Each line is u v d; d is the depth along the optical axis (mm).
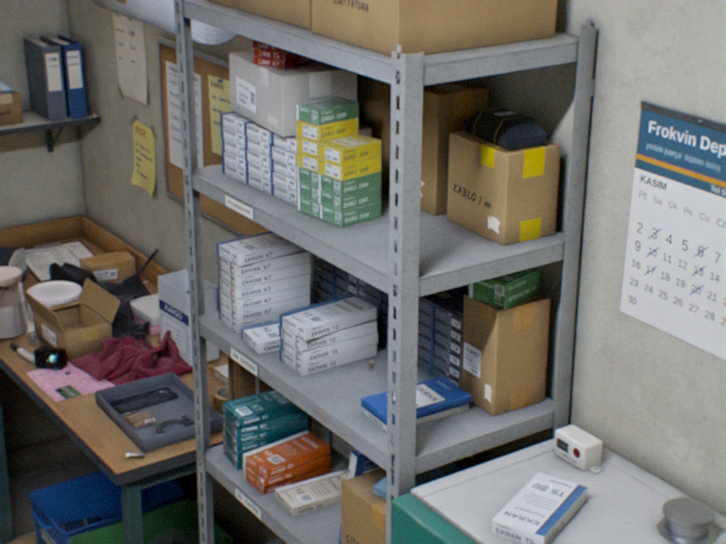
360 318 2608
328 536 2638
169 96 3639
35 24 4132
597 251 2304
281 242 2765
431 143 2401
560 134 2324
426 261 2208
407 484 2256
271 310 2790
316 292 2901
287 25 2315
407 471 2247
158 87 3723
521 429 2388
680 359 2188
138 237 4076
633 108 2162
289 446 2854
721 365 2115
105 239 4240
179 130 3629
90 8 4017
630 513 2166
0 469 3862
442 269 2171
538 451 2360
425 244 2289
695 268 2114
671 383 2217
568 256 2314
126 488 2949
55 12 4157
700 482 2210
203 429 2961
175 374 3349
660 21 2078
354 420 2385
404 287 2114
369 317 2623
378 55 2067
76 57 4039
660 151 2127
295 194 2491
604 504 2191
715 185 2045
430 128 2394
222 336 2745
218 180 2655
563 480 2212
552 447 2370
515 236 2288
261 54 2504
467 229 2367
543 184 2285
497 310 2327
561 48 2156
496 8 2117
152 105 3783
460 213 2374
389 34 2047
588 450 2280
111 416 3133
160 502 3839
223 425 2935
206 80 3430
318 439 2884
